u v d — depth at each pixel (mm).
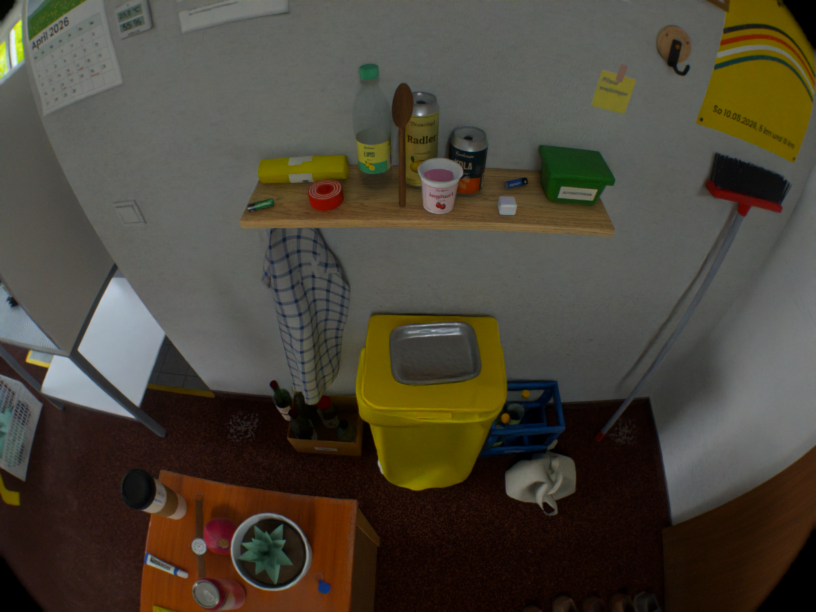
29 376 1345
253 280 1071
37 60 500
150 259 1017
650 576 1122
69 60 534
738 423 958
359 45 592
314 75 635
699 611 742
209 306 1176
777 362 803
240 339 1316
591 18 515
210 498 715
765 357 867
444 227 677
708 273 874
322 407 1463
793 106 497
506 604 1148
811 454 518
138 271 1059
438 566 1265
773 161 636
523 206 693
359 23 562
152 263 1030
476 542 1318
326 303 1134
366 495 1449
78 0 428
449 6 533
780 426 734
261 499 722
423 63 615
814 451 507
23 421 1467
